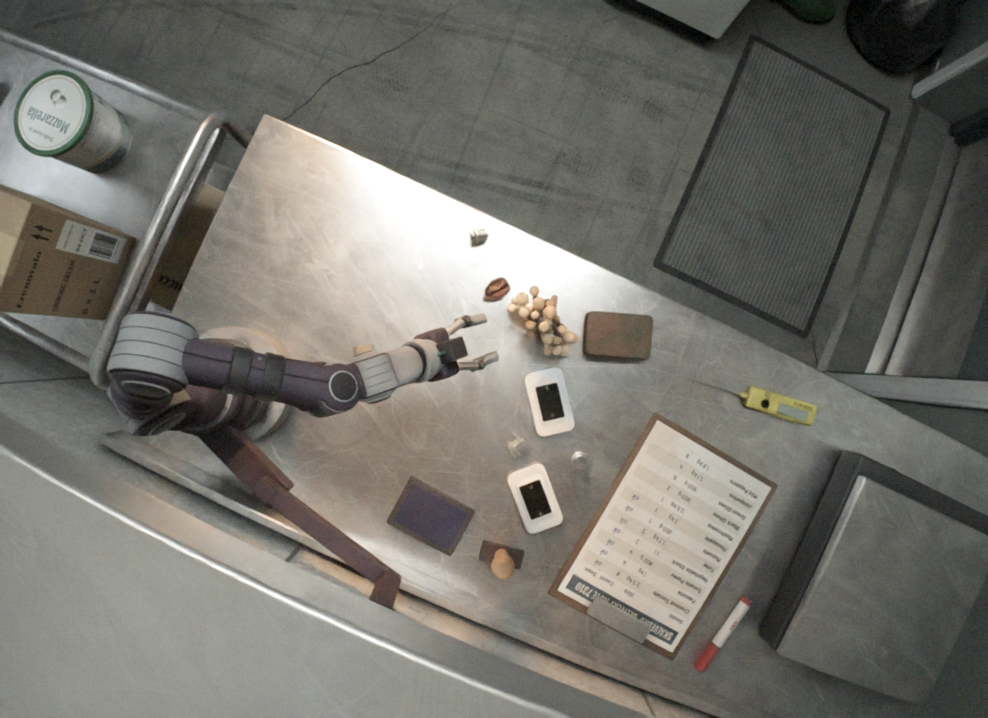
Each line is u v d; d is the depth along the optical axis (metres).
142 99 0.893
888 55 1.636
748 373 0.858
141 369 0.400
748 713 0.820
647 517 0.848
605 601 0.839
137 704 0.216
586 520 0.851
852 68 1.755
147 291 0.890
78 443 0.773
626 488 0.847
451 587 0.839
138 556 0.217
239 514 0.812
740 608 0.840
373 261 0.849
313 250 0.847
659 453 0.849
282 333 0.845
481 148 1.727
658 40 1.742
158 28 1.710
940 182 1.754
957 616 0.779
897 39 1.565
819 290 1.738
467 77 1.728
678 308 0.857
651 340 0.824
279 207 0.847
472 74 1.729
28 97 0.762
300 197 0.847
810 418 0.841
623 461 0.853
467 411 0.849
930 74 1.701
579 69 1.736
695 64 1.744
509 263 0.853
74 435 0.790
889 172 1.754
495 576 0.847
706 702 0.805
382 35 1.725
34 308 0.719
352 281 0.848
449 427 0.848
